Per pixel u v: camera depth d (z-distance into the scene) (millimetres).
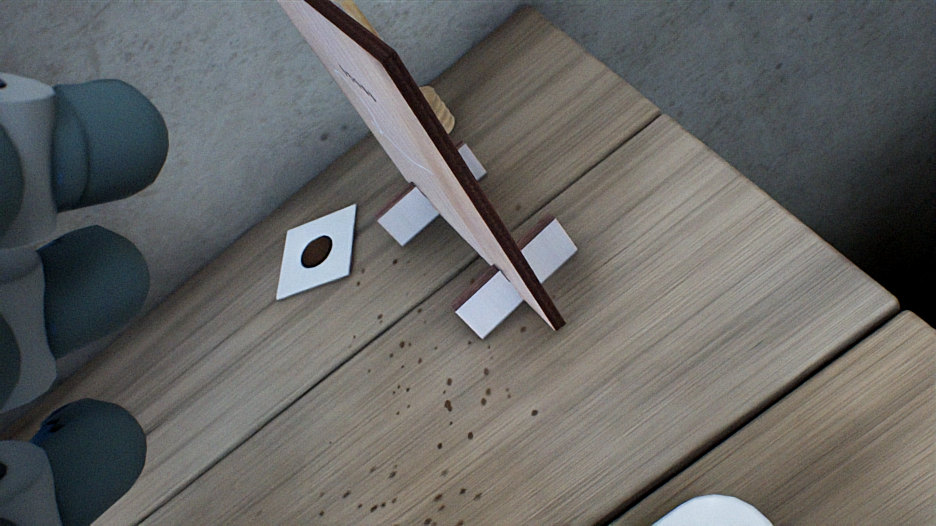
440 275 396
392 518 333
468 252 394
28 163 124
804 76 623
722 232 325
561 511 297
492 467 322
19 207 121
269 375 421
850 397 267
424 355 372
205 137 459
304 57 453
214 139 462
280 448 388
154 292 511
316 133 486
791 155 676
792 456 266
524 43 462
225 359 447
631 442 297
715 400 289
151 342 494
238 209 497
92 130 136
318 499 359
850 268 289
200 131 456
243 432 408
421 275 403
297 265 455
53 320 152
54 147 130
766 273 305
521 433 323
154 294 512
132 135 143
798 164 687
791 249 305
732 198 331
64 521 157
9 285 140
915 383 259
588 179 379
